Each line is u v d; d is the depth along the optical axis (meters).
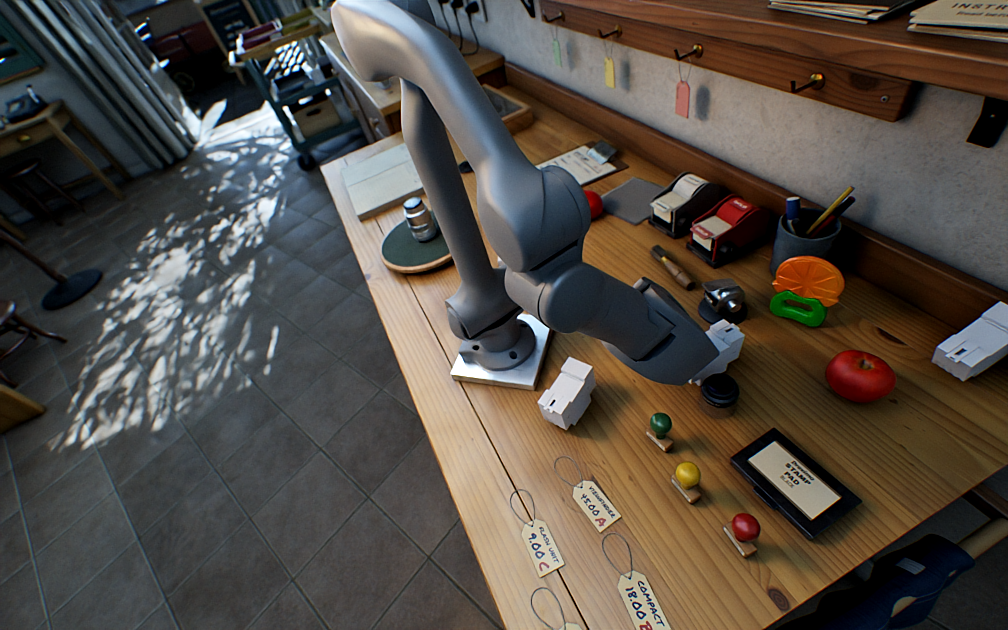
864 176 0.617
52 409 2.172
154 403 2.029
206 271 2.719
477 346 0.705
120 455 1.862
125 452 1.867
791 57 0.610
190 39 6.117
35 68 3.520
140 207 3.681
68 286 2.891
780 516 0.489
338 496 1.502
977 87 0.310
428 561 1.296
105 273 3.019
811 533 0.459
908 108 0.534
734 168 0.804
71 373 2.336
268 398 1.885
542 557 0.516
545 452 0.602
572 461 0.585
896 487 0.482
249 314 2.318
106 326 2.565
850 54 0.371
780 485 0.495
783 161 0.721
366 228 1.099
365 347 1.952
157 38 5.975
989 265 0.535
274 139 4.021
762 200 0.768
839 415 0.546
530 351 0.691
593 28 0.963
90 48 3.487
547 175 0.343
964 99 0.484
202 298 2.526
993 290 0.532
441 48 0.333
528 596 0.494
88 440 1.967
